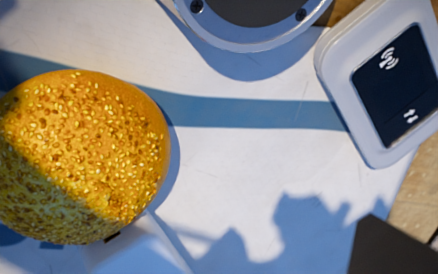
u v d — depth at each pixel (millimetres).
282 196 364
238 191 347
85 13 252
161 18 266
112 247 297
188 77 287
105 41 263
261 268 395
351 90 316
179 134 307
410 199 420
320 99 332
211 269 377
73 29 254
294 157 350
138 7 260
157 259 307
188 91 292
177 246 354
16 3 238
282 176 355
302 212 379
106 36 262
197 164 324
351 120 332
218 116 310
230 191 344
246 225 365
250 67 300
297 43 303
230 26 229
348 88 315
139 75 277
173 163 317
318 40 308
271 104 319
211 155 324
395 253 50
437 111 352
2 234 300
